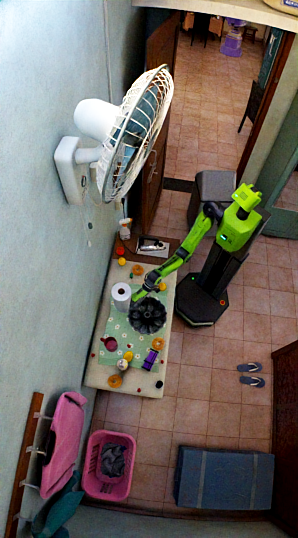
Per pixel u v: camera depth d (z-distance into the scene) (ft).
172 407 7.684
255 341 8.705
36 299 2.858
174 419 7.526
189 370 8.209
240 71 17.880
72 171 2.833
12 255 2.236
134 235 7.267
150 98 2.066
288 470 5.966
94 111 2.286
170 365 8.258
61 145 2.726
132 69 5.652
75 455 4.546
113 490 6.166
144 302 6.252
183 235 10.496
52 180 2.798
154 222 10.716
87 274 4.905
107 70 3.866
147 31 6.183
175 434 7.330
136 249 6.970
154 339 5.897
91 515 5.464
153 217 10.828
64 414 3.664
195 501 5.682
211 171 8.292
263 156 9.269
